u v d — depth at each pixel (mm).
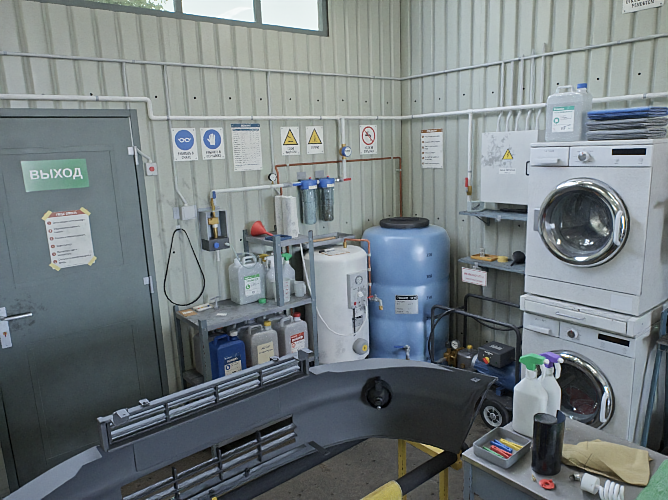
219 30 3094
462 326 4014
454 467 1915
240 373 1636
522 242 3491
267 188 3363
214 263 3288
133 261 2967
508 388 3312
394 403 1982
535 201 2796
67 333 2797
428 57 3848
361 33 3778
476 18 3485
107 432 1405
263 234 3406
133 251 2959
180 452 1604
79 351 2849
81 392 2886
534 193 2793
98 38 2694
